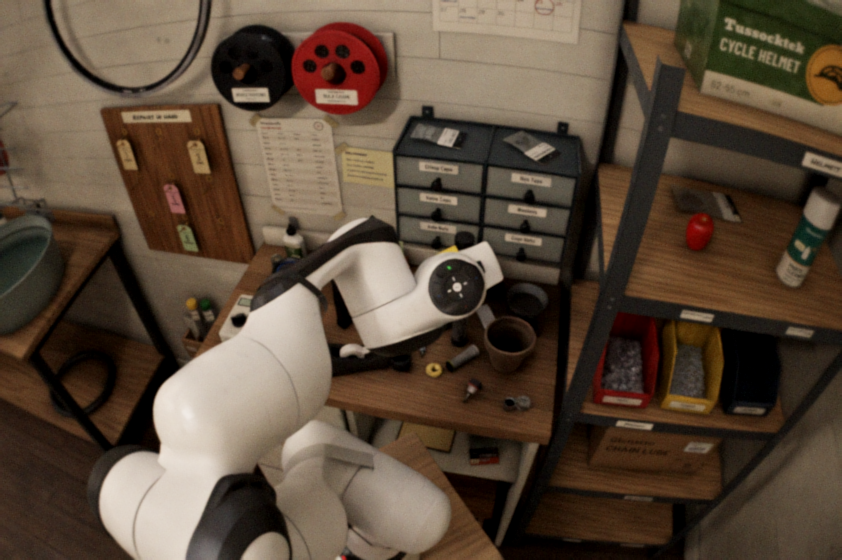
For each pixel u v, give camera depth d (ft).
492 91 3.646
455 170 3.560
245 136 4.365
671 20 2.927
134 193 5.057
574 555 5.689
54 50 3.971
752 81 2.032
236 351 1.490
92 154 4.864
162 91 4.165
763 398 3.575
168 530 1.157
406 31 3.450
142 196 5.062
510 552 5.773
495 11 3.207
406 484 2.137
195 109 4.178
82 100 4.369
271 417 1.448
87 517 5.814
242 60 3.479
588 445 4.752
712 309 2.720
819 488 3.164
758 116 2.049
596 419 3.662
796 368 4.025
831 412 3.273
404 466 2.264
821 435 3.349
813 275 2.899
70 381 6.582
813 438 3.466
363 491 2.121
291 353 1.587
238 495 1.236
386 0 3.308
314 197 4.683
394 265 2.236
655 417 3.570
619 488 4.447
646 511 5.512
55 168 5.135
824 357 3.549
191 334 6.622
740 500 4.556
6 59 4.099
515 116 3.747
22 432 6.647
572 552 5.719
